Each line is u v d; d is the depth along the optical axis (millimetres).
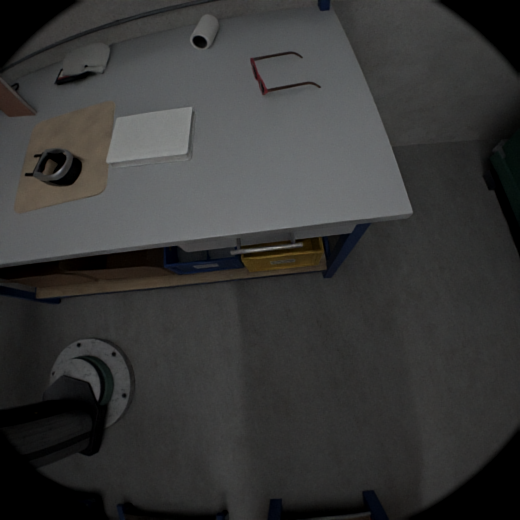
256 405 1223
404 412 1140
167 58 766
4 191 683
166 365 1322
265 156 613
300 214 560
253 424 1198
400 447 1095
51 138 717
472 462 1019
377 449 1105
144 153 623
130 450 1210
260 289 1387
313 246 1195
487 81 1077
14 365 1402
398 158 1530
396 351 1226
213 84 704
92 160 668
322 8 758
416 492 1017
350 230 685
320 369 1241
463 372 1158
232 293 1397
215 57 741
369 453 1104
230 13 799
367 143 595
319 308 1326
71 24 735
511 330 1182
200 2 740
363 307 1304
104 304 1455
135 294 1453
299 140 616
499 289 1248
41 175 604
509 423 1047
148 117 658
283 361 1270
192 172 621
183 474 1155
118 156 630
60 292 1302
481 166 1459
